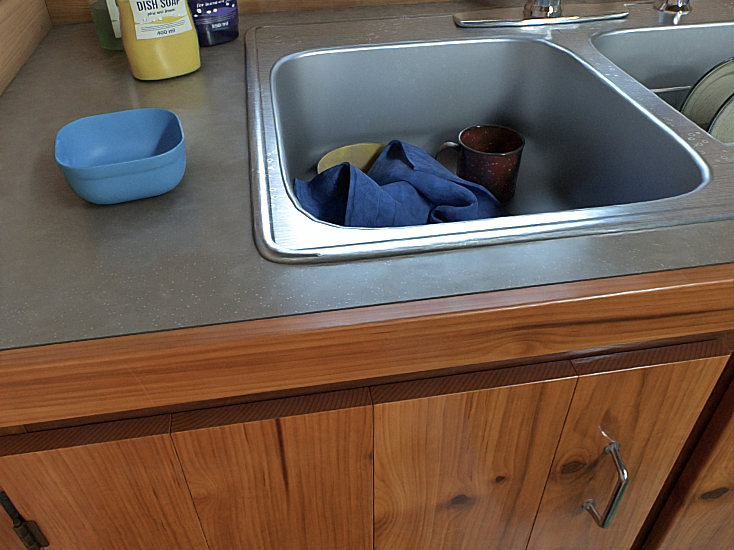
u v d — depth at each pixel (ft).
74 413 1.301
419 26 2.790
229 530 1.753
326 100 2.695
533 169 2.854
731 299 1.428
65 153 1.678
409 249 1.470
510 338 1.384
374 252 1.459
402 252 1.469
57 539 1.641
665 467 1.945
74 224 1.588
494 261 1.449
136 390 1.290
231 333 1.269
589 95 2.394
